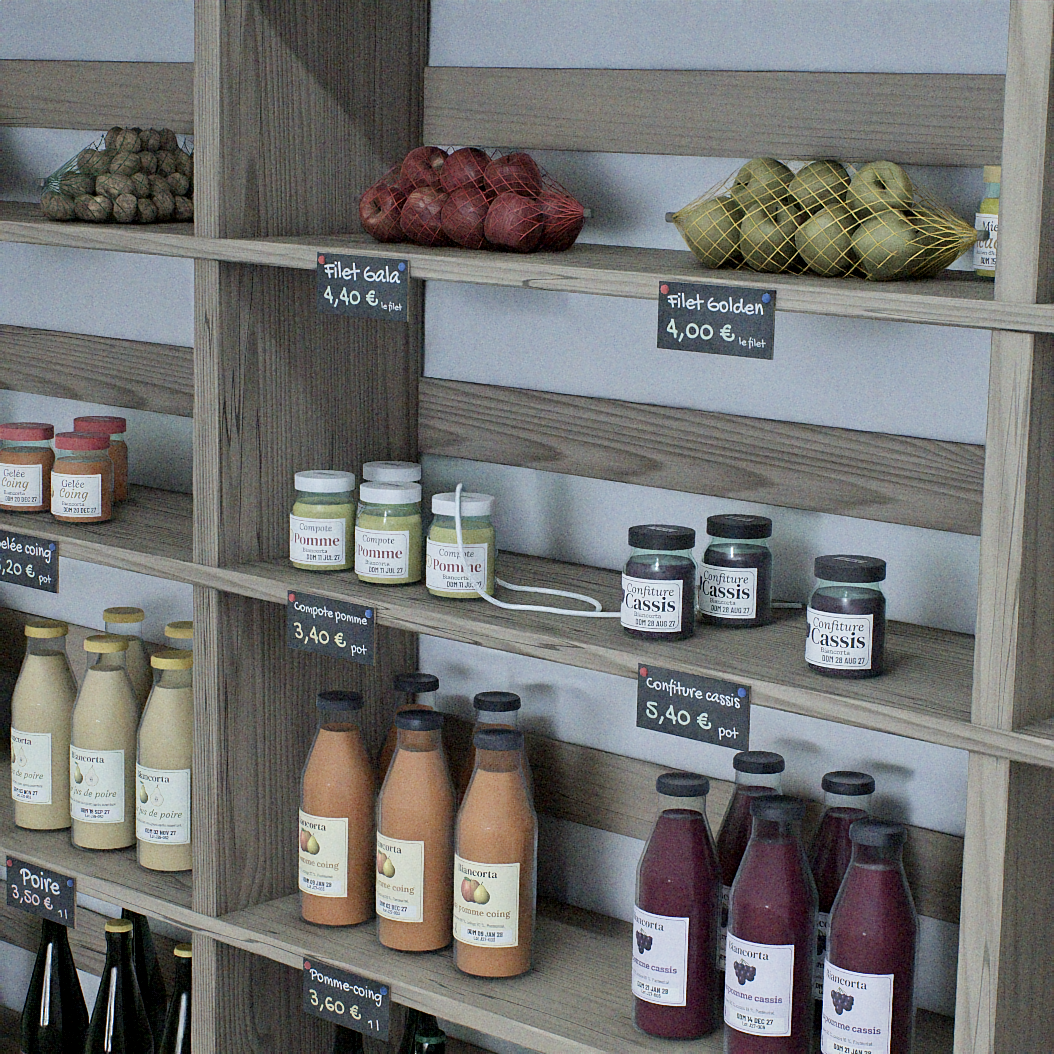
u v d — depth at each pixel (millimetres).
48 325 3483
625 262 2511
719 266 2448
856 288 2232
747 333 2284
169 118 3256
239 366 2798
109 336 3400
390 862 2750
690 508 2780
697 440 2749
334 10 2837
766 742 2746
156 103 3269
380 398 2969
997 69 2472
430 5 2954
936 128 2511
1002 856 2179
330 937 2817
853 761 2673
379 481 2759
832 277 2366
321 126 2844
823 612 2331
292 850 2955
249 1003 2935
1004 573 2145
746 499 2714
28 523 3062
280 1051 2983
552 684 2942
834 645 2329
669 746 2836
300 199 2834
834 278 2354
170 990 3445
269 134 2787
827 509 2646
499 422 2937
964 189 2511
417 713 2765
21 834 3177
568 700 2929
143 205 2982
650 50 2749
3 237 2986
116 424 3199
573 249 2705
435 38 2954
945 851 2595
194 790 2873
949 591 2572
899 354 2581
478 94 2903
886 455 2590
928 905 2616
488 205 2610
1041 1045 2272
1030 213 2092
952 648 2483
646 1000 2529
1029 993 2243
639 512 2829
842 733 2679
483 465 2977
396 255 2569
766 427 2686
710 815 2793
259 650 2875
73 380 3441
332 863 2824
